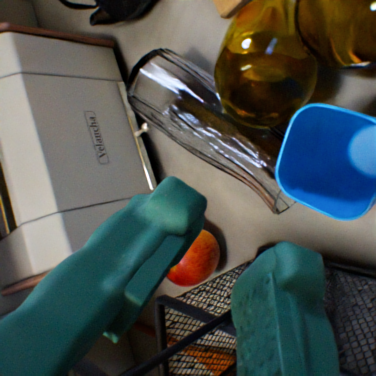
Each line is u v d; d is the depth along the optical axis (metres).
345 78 0.291
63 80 0.416
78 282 0.077
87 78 0.442
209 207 0.418
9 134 0.370
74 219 0.367
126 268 0.084
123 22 0.491
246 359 0.096
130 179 0.431
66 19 0.601
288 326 0.090
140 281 0.082
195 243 0.374
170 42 0.431
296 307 0.095
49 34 0.424
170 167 0.459
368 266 0.297
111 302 0.077
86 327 0.071
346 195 0.244
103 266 0.083
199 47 0.399
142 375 0.167
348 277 0.292
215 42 0.382
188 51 0.412
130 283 0.080
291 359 0.083
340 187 0.257
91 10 0.544
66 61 0.428
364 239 0.296
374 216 0.289
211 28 0.384
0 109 0.375
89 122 0.419
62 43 0.434
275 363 0.082
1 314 0.478
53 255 0.350
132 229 0.094
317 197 0.234
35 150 0.368
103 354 0.547
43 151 0.370
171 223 0.096
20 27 0.400
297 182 0.245
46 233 0.354
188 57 0.413
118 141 0.439
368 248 0.295
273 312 0.093
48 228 0.355
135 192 0.429
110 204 0.401
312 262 0.101
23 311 0.069
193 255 0.369
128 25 0.484
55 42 0.427
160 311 0.258
